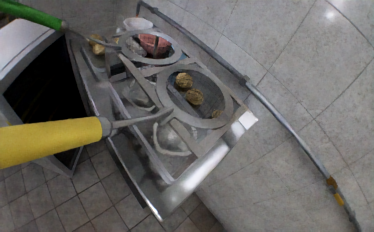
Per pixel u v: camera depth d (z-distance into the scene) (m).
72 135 0.074
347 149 0.248
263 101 0.398
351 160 0.239
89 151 0.996
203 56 0.544
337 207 0.284
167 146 0.362
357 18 0.145
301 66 0.303
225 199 0.784
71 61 0.630
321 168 0.302
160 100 0.227
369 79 0.166
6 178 0.585
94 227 0.705
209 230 0.904
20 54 0.314
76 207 0.735
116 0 0.888
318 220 0.351
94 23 0.902
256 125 0.478
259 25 0.347
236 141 0.445
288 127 0.361
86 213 0.740
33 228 0.516
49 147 0.060
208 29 0.479
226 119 0.246
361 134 0.208
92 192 0.835
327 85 0.263
